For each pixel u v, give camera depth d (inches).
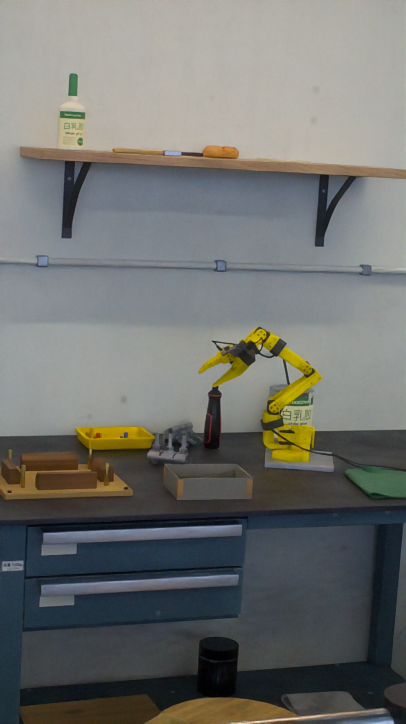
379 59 135.55
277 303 136.48
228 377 124.04
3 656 104.82
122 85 127.36
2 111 124.09
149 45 127.56
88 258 129.18
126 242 130.15
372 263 139.22
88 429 129.56
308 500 112.52
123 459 122.72
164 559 107.99
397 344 141.81
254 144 132.73
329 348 139.28
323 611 144.45
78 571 105.74
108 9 125.68
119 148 122.10
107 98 127.11
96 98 126.76
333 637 145.41
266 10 130.76
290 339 137.65
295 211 135.39
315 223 136.34
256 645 142.47
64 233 127.75
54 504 106.67
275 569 141.65
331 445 133.63
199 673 133.93
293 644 143.93
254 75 131.50
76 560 105.52
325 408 140.32
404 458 129.94
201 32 129.00
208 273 133.48
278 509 109.22
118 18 126.14
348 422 141.50
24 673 134.37
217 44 129.73
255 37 130.87
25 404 129.62
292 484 117.46
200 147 130.96
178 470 114.73
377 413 142.45
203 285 133.52
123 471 118.38
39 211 126.83
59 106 121.00
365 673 141.95
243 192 133.22
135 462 121.87
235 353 122.31
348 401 141.07
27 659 134.22
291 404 132.33
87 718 124.75
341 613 145.22
